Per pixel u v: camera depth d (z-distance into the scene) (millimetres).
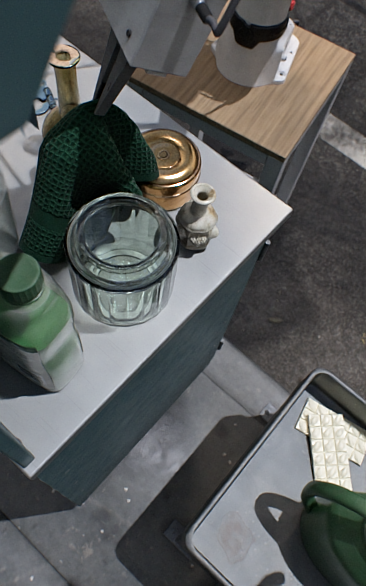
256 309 1726
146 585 1209
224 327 1140
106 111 560
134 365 642
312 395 1147
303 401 1138
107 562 1221
